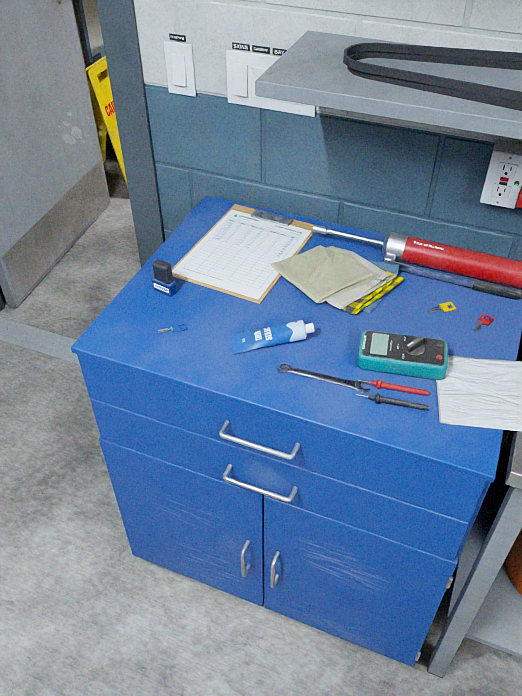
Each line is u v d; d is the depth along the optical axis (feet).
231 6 4.329
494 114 3.286
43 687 5.402
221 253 4.751
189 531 5.154
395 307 4.329
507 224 4.591
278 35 4.335
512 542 3.863
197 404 3.956
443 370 3.772
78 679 5.445
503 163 4.145
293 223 5.040
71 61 8.907
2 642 5.668
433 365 3.773
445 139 4.365
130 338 4.128
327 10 4.113
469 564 5.462
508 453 6.088
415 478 3.613
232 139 5.001
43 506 6.650
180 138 5.181
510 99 3.310
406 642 4.970
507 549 3.926
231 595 5.960
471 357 3.978
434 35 3.966
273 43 4.384
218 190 5.374
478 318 4.244
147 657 5.569
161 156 5.371
